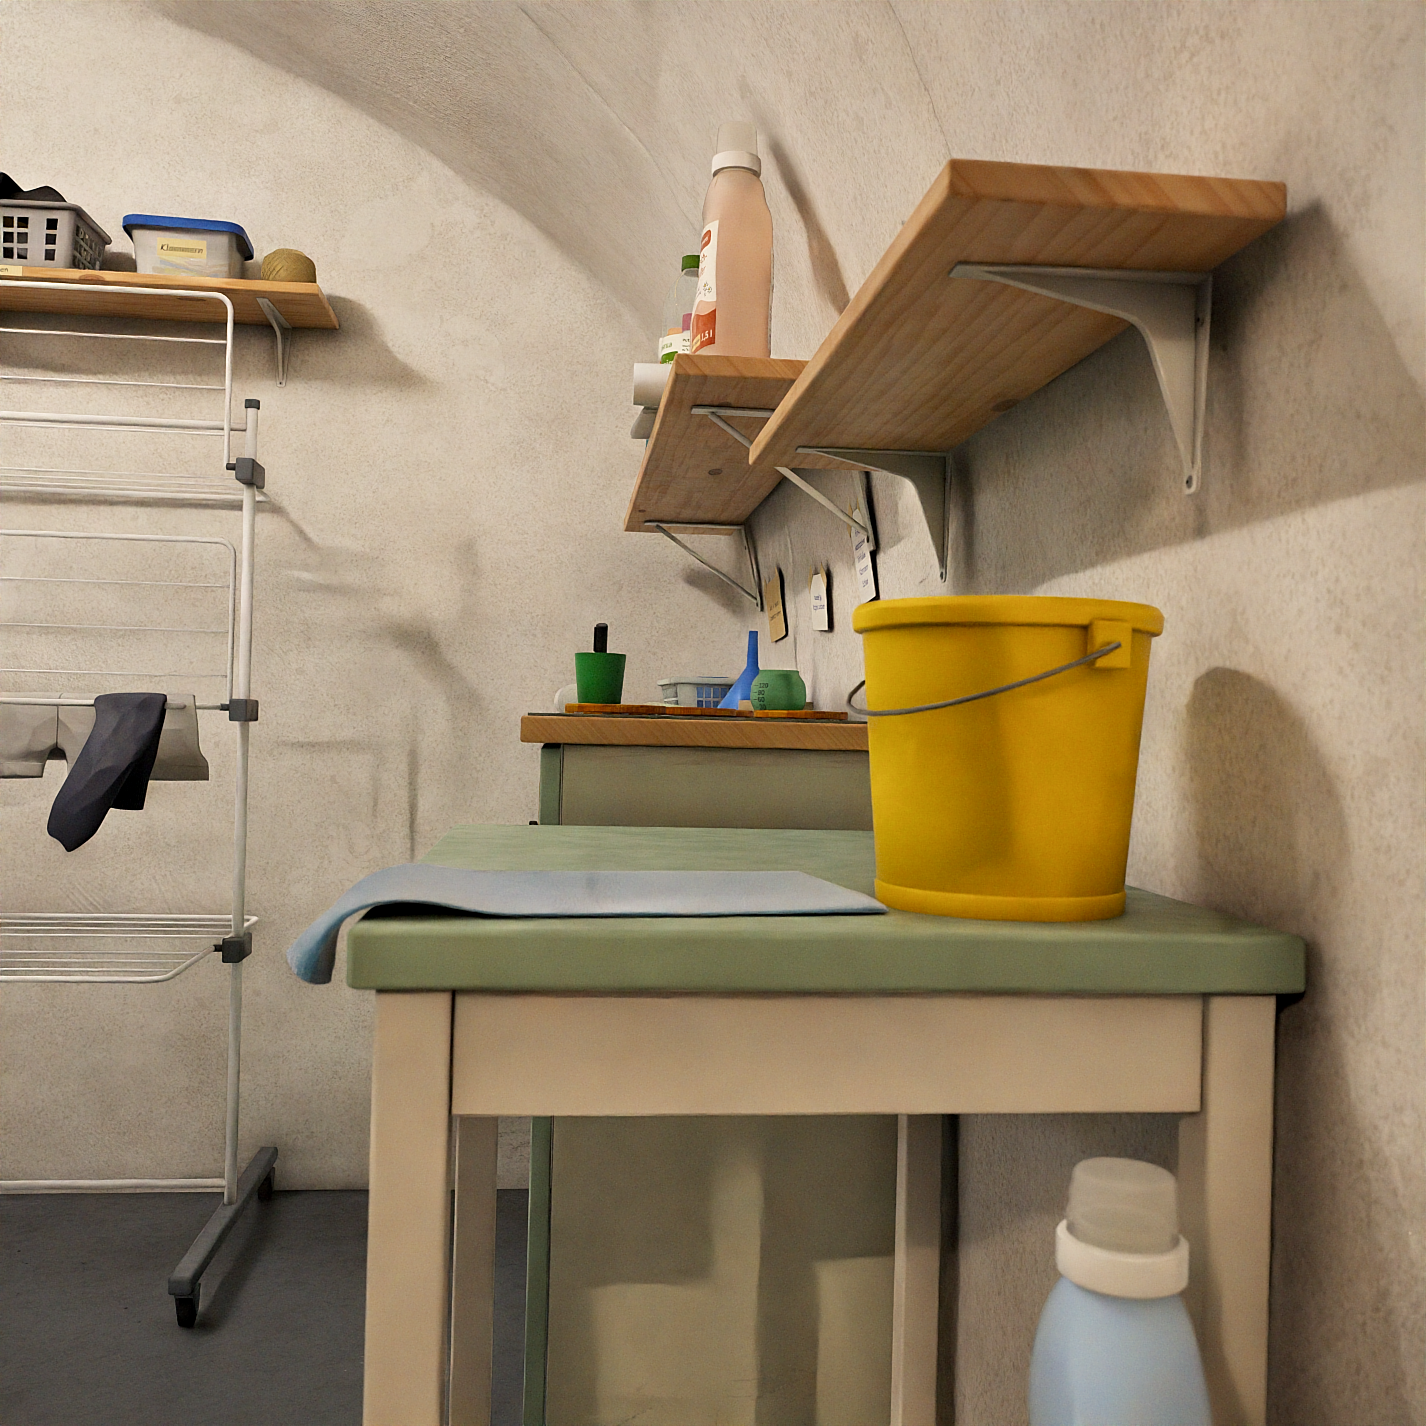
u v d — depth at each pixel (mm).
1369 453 612
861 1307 1304
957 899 696
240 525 2541
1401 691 600
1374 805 621
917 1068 656
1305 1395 672
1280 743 700
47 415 2190
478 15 1895
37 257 2318
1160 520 821
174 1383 1804
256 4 2299
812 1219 1300
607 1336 1278
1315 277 640
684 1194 1286
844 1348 1302
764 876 807
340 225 2562
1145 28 752
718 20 1420
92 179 2516
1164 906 764
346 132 2564
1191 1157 682
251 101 2545
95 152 2517
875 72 1153
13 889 2494
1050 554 1006
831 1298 1301
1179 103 735
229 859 2537
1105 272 705
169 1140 2522
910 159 1153
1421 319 568
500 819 2590
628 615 2619
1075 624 677
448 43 2045
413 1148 624
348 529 2561
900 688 713
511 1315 2035
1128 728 707
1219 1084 667
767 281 1426
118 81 2520
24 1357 1865
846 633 1748
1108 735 696
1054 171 620
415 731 2574
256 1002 2542
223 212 2539
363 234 2567
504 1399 1784
